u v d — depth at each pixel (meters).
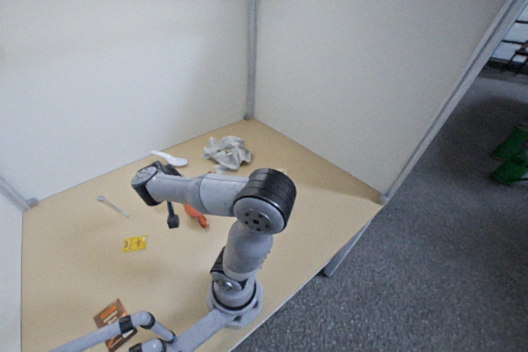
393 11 0.568
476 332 1.071
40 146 0.751
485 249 1.418
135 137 0.962
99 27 0.669
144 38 0.765
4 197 0.733
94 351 0.486
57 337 0.505
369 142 0.796
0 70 0.584
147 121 0.955
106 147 0.906
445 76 0.541
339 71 0.770
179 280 0.612
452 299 1.196
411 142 0.678
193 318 0.540
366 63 0.684
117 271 0.632
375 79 0.684
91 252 0.678
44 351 0.483
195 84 0.994
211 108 1.126
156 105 0.939
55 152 0.793
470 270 1.316
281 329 1.127
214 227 0.745
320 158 1.015
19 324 0.520
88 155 0.877
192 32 0.853
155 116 0.965
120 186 0.903
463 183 1.904
